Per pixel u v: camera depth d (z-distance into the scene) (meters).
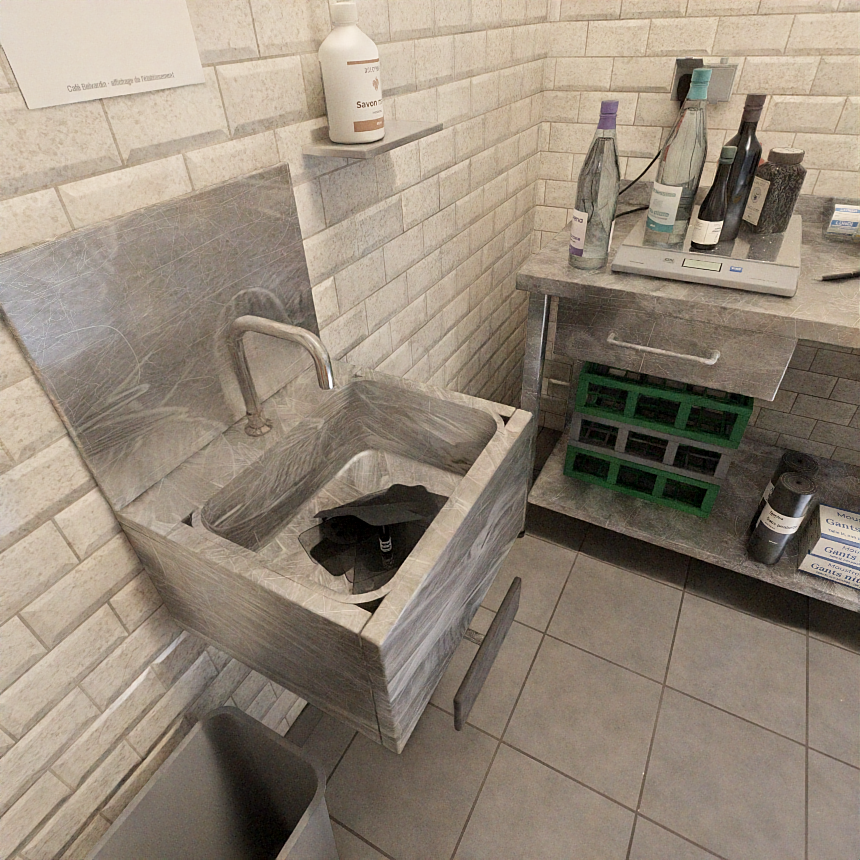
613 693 1.307
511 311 1.736
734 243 1.139
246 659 0.721
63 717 0.665
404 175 1.001
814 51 1.196
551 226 1.686
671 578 1.558
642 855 1.058
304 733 1.229
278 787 0.933
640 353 1.155
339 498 0.838
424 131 0.822
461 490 0.648
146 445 0.652
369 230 0.951
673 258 1.112
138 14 0.525
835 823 1.087
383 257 1.012
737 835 1.077
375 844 1.089
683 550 1.411
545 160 1.587
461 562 0.653
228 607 0.639
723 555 1.370
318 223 0.832
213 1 0.590
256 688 1.023
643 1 1.286
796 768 1.166
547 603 1.509
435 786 1.166
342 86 0.703
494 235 1.449
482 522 0.688
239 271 0.706
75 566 0.625
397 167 0.975
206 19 0.589
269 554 0.756
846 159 1.270
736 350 1.058
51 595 0.609
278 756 0.831
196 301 0.660
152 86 0.555
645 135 1.434
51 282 0.512
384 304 1.059
